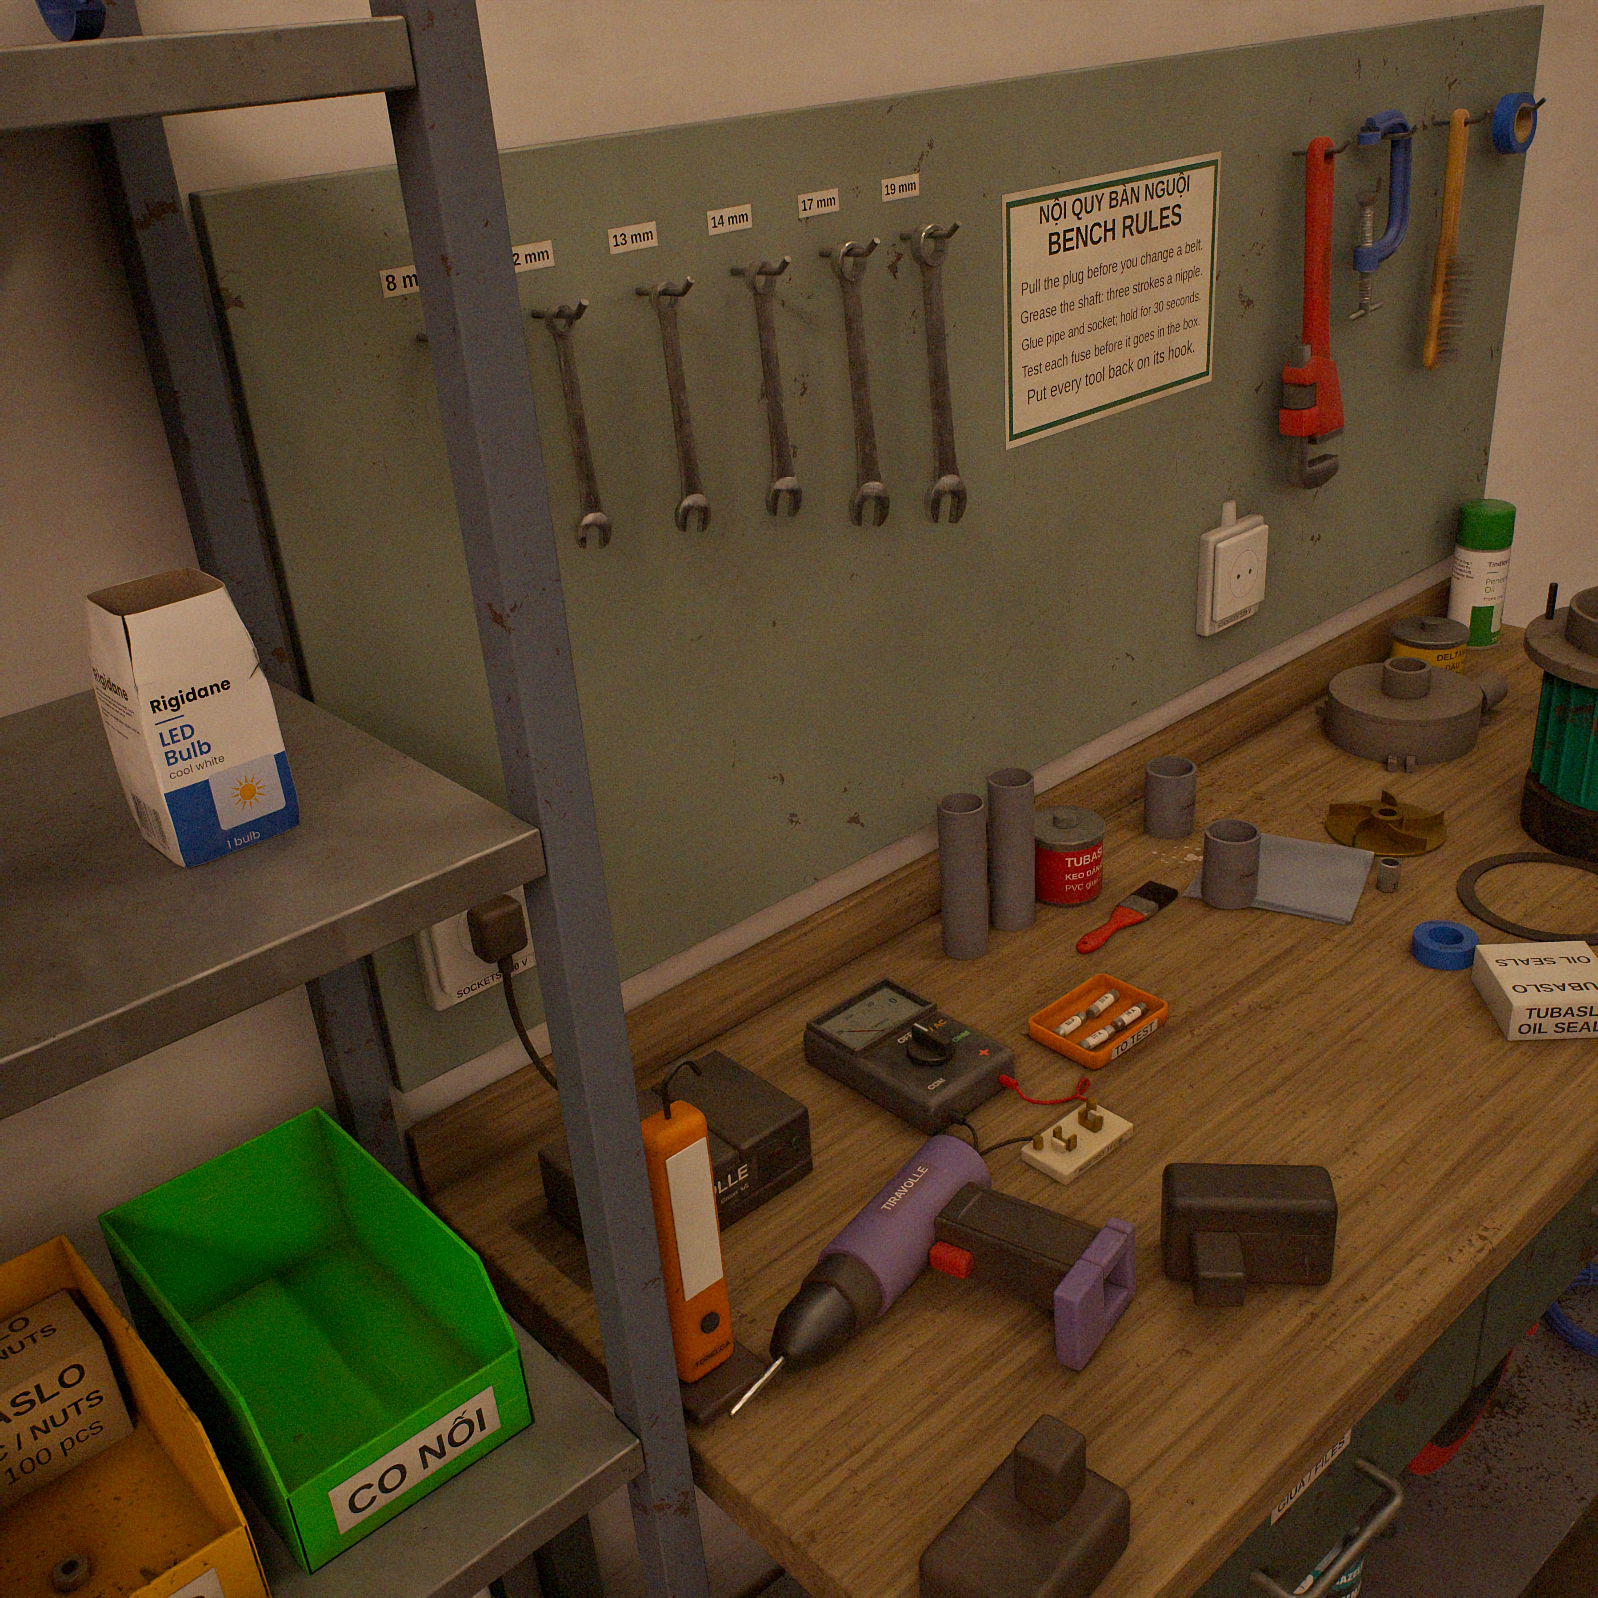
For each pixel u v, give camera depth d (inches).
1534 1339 74.34
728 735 50.38
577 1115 32.79
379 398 39.25
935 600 55.01
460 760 43.94
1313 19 60.93
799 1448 38.81
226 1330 40.25
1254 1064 50.88
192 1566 31.69
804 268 46.91
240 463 36.85
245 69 22.02
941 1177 43.92
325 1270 41.93
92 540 36.53
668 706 48.37
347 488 39.38
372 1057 44.23
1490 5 68.85
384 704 41.85
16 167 33.30
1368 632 76.39
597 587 45.31
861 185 47.42
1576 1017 50.50
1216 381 62.14
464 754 43.97
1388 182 66.06
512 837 29.07
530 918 31.13
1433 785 66.66
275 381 37.39
